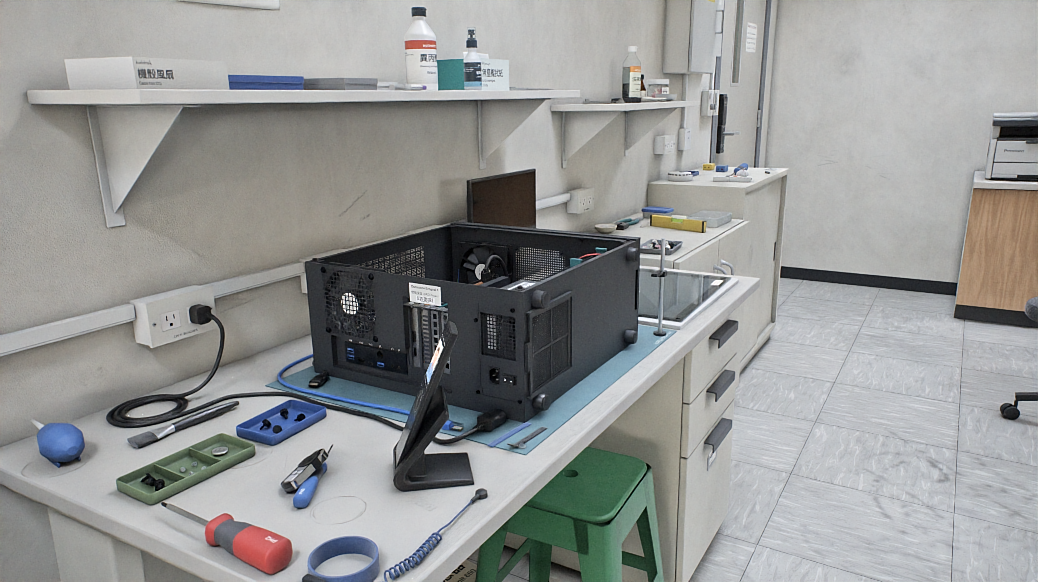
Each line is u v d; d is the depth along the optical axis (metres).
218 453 0.992
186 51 1.209
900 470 2.419
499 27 1.978
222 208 1.301
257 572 0.753
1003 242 3.764
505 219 1.930
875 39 4.346
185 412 1.128
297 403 1.137
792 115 4.667
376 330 1.190
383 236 1.674
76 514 0.900
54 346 1.088
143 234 1.182
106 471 0.966
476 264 1.545
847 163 4.569
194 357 1.289
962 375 3.209
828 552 1.995
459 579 1.728
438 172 1.822
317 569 0.756
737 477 2.382
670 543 1.740
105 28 1.097
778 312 4.154
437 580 0.761
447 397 1.144
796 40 4.560
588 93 2.483
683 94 3.284
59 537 0.994
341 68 1.504
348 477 0.936
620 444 1.749
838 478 2.371
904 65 4.302
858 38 4.389
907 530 2.093
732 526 2.115
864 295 4.472
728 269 2.594
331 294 1.225
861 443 2.603
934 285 4.478
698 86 3.464
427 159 1.778
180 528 0.834
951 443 2.600
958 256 4.382
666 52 3.023
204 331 1.246
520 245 1.507
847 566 1.937
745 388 3.094
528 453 0.990
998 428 2.711
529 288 1.044
